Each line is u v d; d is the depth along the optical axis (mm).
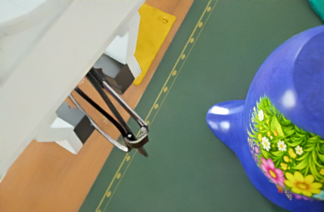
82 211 605
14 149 354
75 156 620
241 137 605
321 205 586
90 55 367
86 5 351
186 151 619
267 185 591
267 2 661
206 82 638
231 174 612
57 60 351
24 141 357
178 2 664
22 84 341
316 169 517
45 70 348
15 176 616
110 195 609
